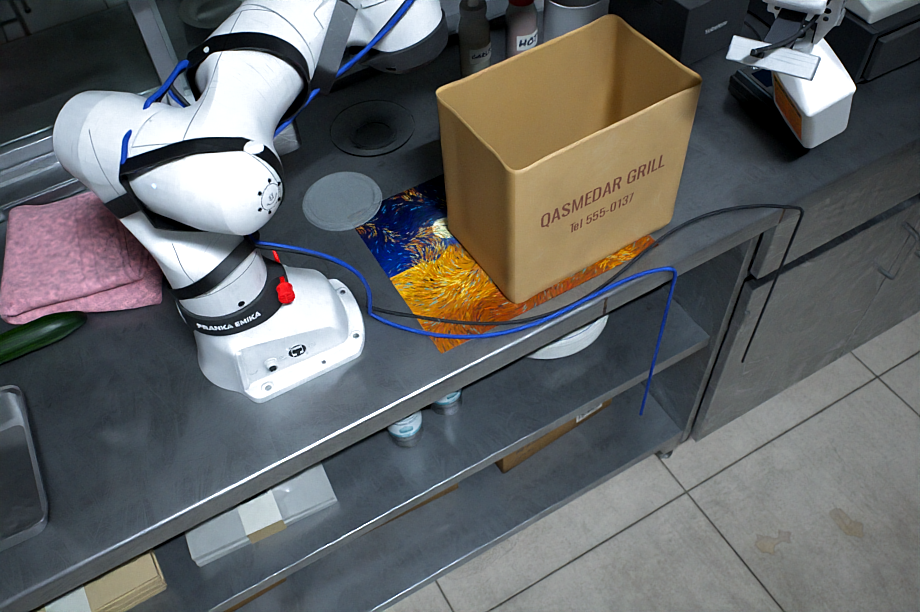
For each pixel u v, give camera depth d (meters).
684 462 1.930
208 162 0.759
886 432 1.945
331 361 1.065
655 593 1.752
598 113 1.212
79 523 0.959
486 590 1.778
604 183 1.023
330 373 1.065
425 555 1.659
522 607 1.751
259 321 0.982
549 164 0.937
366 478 1.387
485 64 1.381
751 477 1.897
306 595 1.625
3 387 1.022
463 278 1.146
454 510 1.713
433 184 1.263
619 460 1.759
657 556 1.800
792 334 1.627
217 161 0.759
